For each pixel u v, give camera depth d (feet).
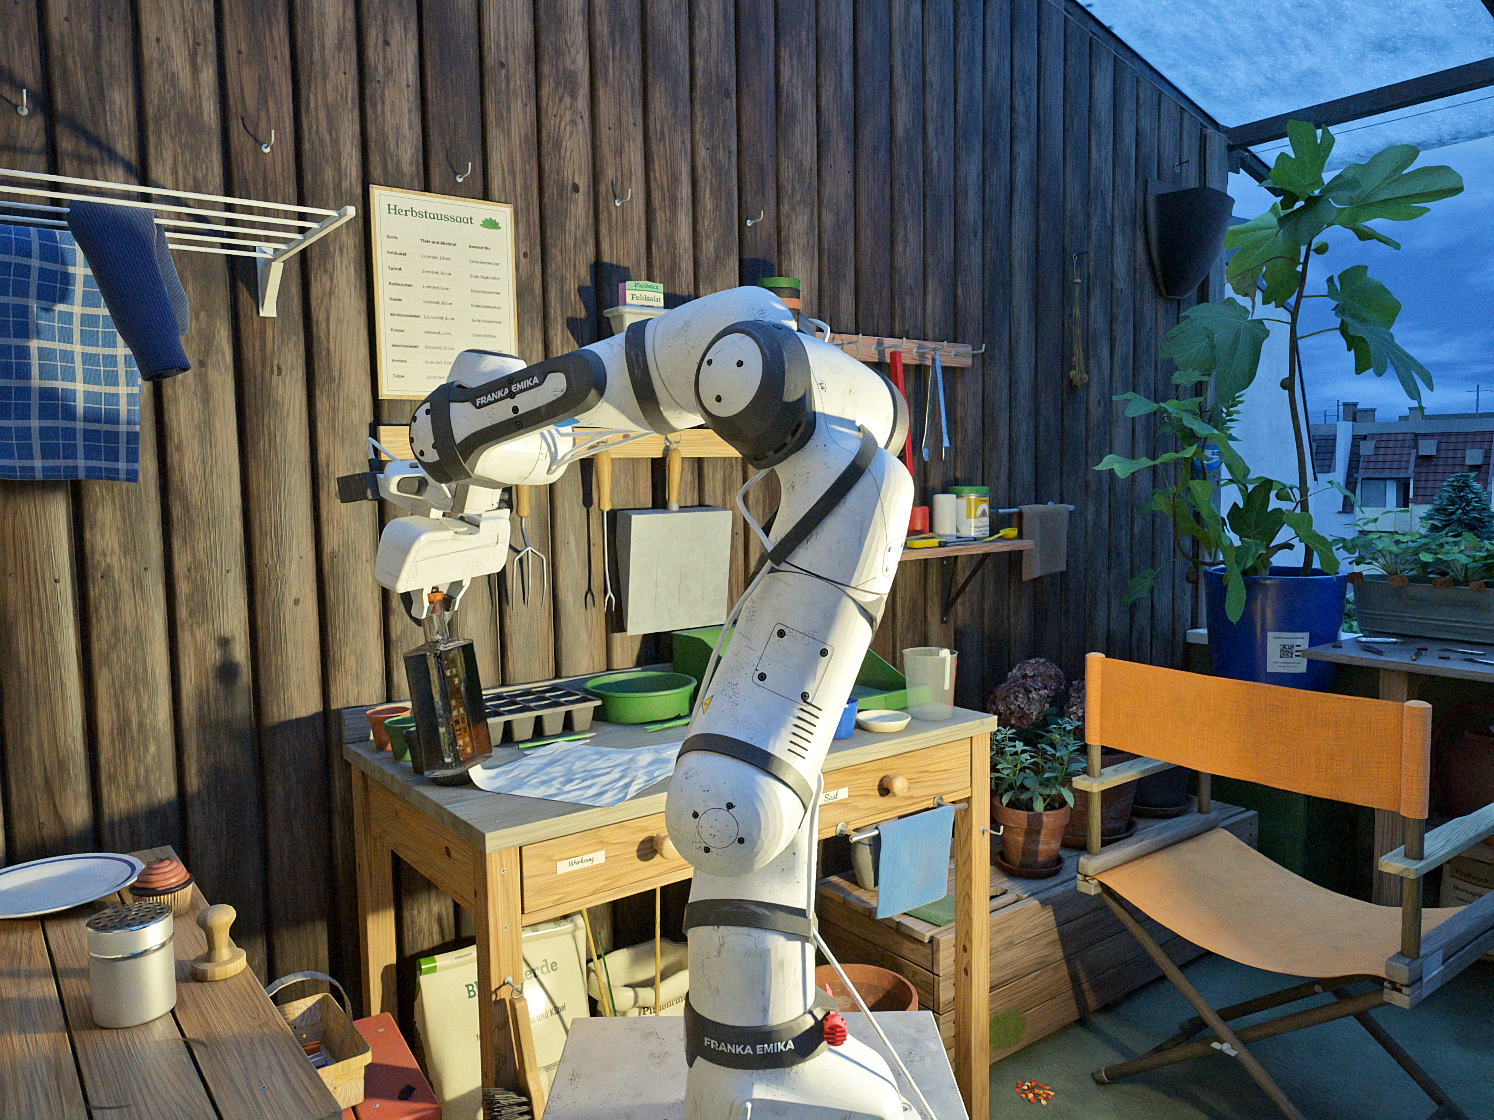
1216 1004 8.069
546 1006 5.942
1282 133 10.201
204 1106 2.820
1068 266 9.373
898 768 5.785
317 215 5.601
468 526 4.229
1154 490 9.963
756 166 7.276
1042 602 9.411
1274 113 10.394
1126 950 8.062
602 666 6.788
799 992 2.967
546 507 6.501
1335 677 9.750
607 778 5.031
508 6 6.155
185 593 5.331
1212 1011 6.303
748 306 3.105
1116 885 6.731
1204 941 6.327
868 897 7.473
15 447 4.608
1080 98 9.319
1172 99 9.943
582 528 6.631
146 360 4.320
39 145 4.873
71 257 4.695
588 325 6.586
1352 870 9.656
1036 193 9.117
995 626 9.038
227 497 5.418
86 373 4.756
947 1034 6.888
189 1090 2.895
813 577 2.778
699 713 2.882
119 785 5.198
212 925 3.522
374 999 5.770
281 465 5.557
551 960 6.067
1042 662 8.668
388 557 3.911
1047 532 9.038
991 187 8.711
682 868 4.965
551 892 4.560
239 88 5.347
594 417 3.355
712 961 2.934
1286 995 7.026
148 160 5.142
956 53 8.413
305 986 5.779
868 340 7.896
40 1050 3.109
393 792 5.356
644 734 5.887
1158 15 9.285
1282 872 7.245
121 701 5.182
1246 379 8.795
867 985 6.669
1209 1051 6.401
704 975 2.958
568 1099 3.383
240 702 5.512
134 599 5.189
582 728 5.991
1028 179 8.966
